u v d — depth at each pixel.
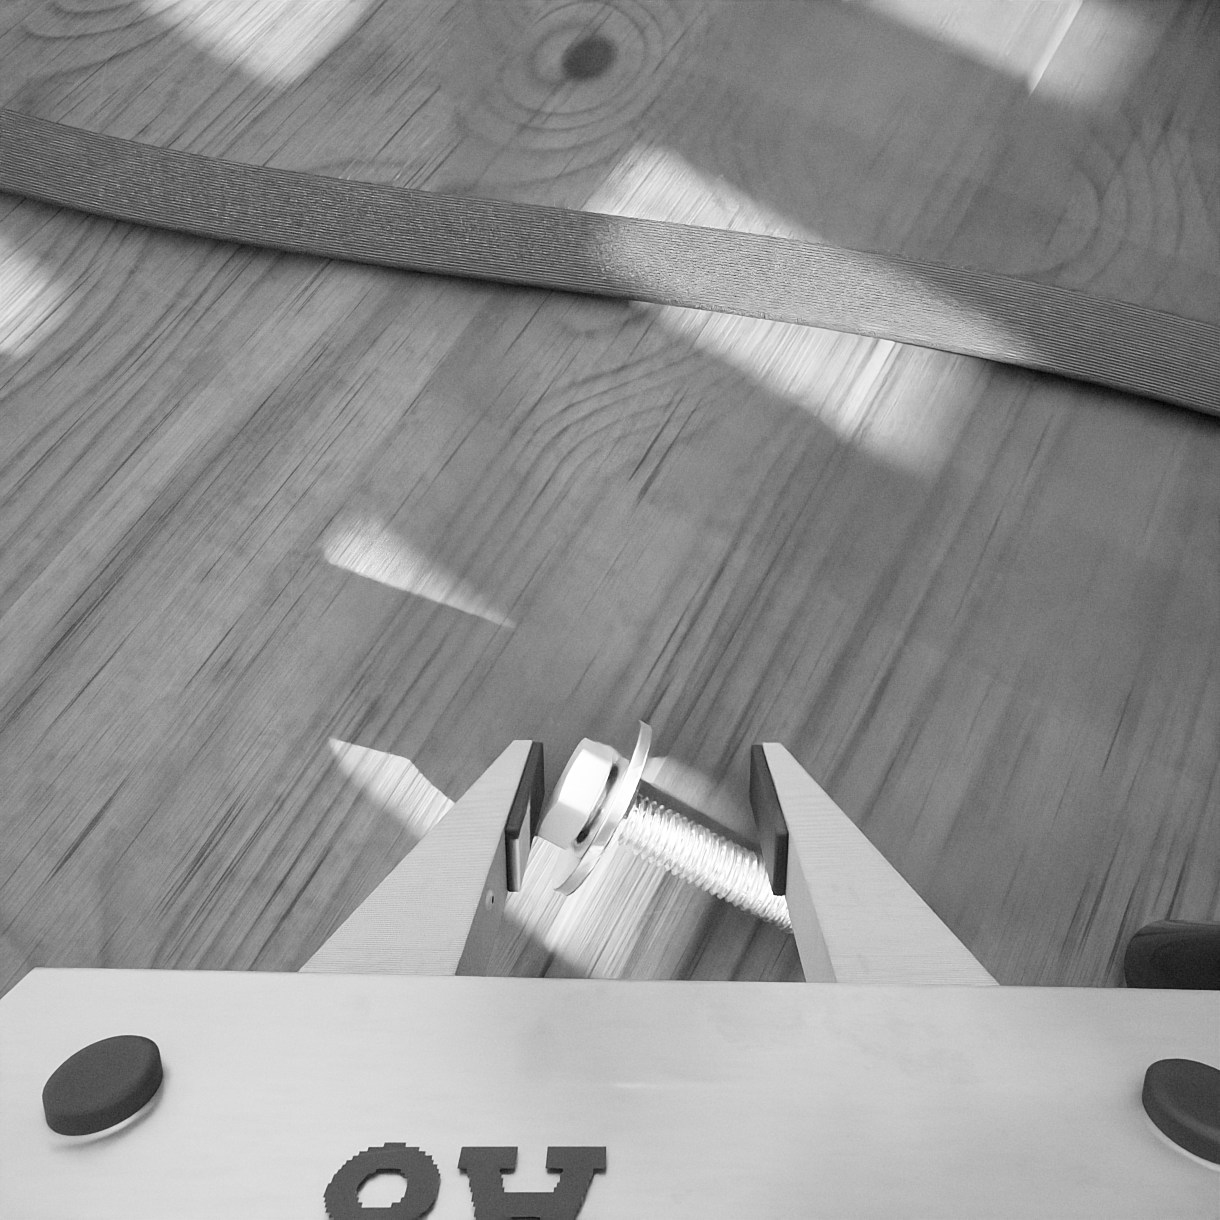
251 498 0.187
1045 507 0.187
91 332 0.207
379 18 0.247
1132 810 0.163
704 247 0.205
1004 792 0.165
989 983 0.092
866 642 0.176
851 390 0.196
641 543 0.182
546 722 0.168
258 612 0.178
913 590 0.181
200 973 0.061
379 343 0.202
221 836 0.161
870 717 0.171
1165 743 0.168
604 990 0.060
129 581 0.181
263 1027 0.056
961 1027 0.056
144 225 0.212
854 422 0.196
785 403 0.195
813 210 0.216
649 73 0.235
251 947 0.154
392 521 0.185
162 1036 0.055
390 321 0.205
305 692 0.171
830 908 0.106
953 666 0.174
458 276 0.205
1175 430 0.190
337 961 0.096
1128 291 0.209
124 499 0.188
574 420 0.194
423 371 0.199
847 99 0.229
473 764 0.165
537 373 0.198
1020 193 0.221
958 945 0.099
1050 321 0.196
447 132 0.228
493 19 0.246
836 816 0.129
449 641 0.175
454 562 0.181
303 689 0.171
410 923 0.103
